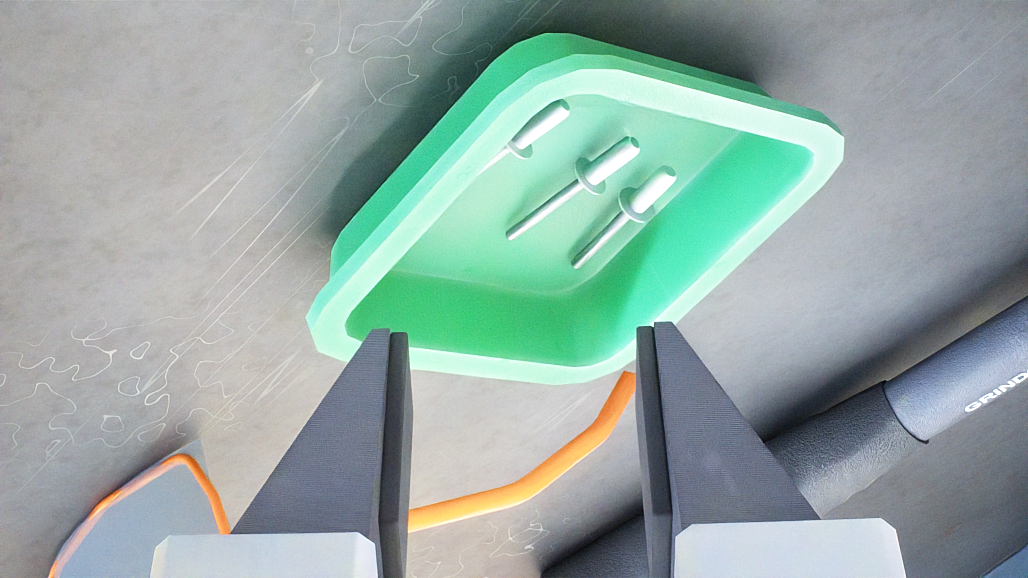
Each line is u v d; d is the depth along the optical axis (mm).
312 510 204
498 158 453
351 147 446
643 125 472
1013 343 595
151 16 391
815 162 474
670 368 228
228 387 508
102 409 497
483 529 623
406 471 229
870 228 555
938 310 610
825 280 570
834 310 586
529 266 505
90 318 464
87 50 392
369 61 425
